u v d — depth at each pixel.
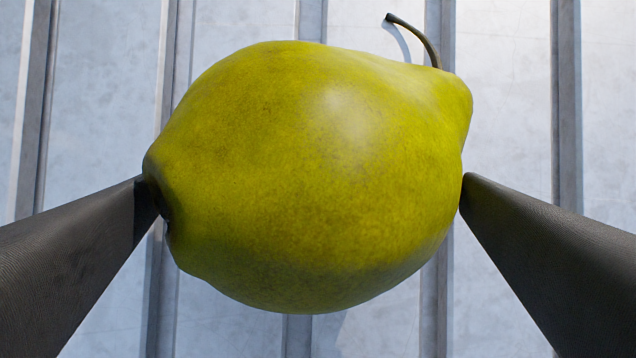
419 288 0.137
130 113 0.137
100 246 0.076
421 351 0.136
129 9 0.140
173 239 0.083
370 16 0.143
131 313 0.132
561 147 0.152
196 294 0.133
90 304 0.073
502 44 0.144
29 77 0.139
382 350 0.135
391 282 0.088
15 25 0.138
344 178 0.076
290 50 0.091
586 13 0.146
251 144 0.078
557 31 0.158
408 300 0.136
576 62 0.146
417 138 0.085
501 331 0.137
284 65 0.086
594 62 0.145
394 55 0.142
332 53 0.093
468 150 0.141
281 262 0.077
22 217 0.138
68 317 0.066
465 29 0.144
